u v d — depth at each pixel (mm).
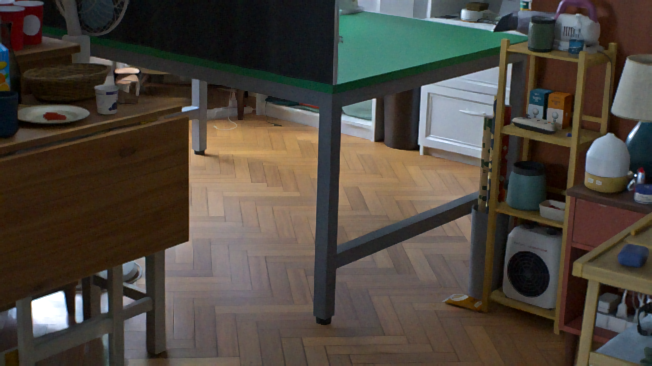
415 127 5772
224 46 3803
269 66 3710
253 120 6266
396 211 4916
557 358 3632
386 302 4004
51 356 3538
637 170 3259
